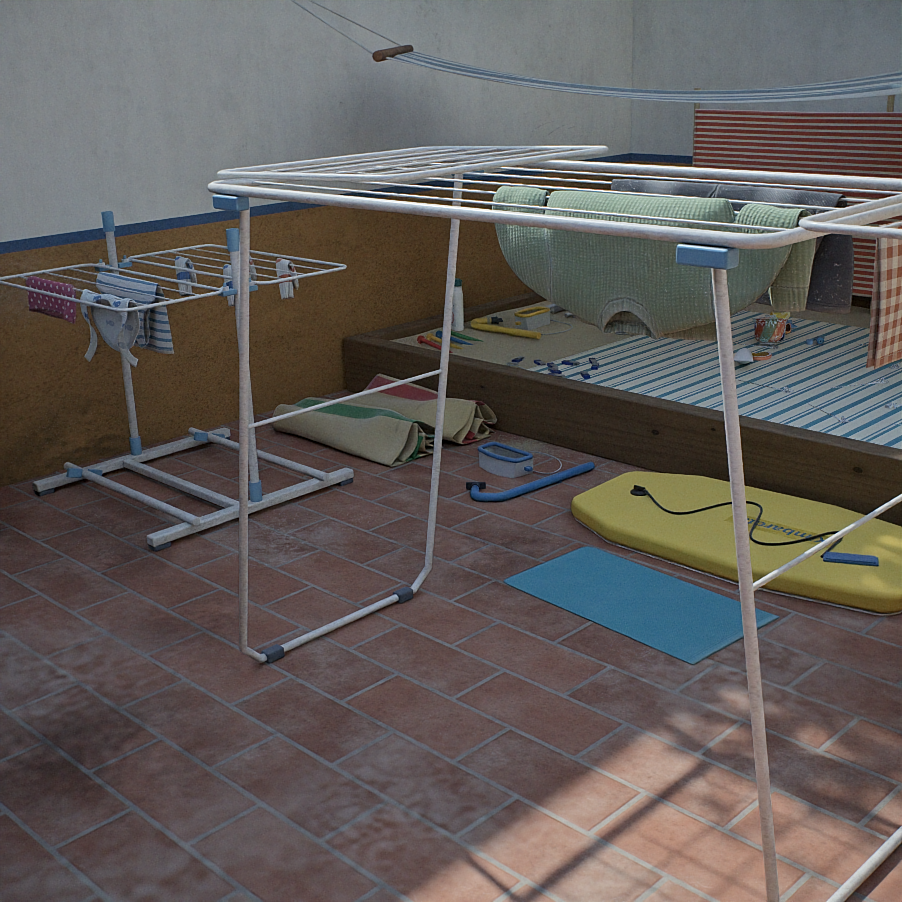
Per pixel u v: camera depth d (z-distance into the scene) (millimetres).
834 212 1281
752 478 3008
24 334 3232
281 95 3660
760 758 1433
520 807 1835
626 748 1978
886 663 2215
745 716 2059
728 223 1453
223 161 3563
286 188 3745
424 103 4079
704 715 2066
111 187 3324
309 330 3928
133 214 3389
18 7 3039
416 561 2718
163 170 3427
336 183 3882
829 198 1543
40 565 2764
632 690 2152
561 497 3067
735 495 1362
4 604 2574
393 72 3954
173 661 2309
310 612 2490
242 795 1888
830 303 1585
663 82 4742
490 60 4258
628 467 3264
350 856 1738
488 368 3576
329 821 1818
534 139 4507
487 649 2315
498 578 2618
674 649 2286
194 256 3275
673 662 2244
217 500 3046
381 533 2880
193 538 2888
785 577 2477
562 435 3425
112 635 2421
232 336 3716
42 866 1739
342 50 3788
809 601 2465
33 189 3167
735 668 2215
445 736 2030
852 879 1627
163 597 2581
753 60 4449
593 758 1954
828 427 3021
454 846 1752
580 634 2360
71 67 3171
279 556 2769
